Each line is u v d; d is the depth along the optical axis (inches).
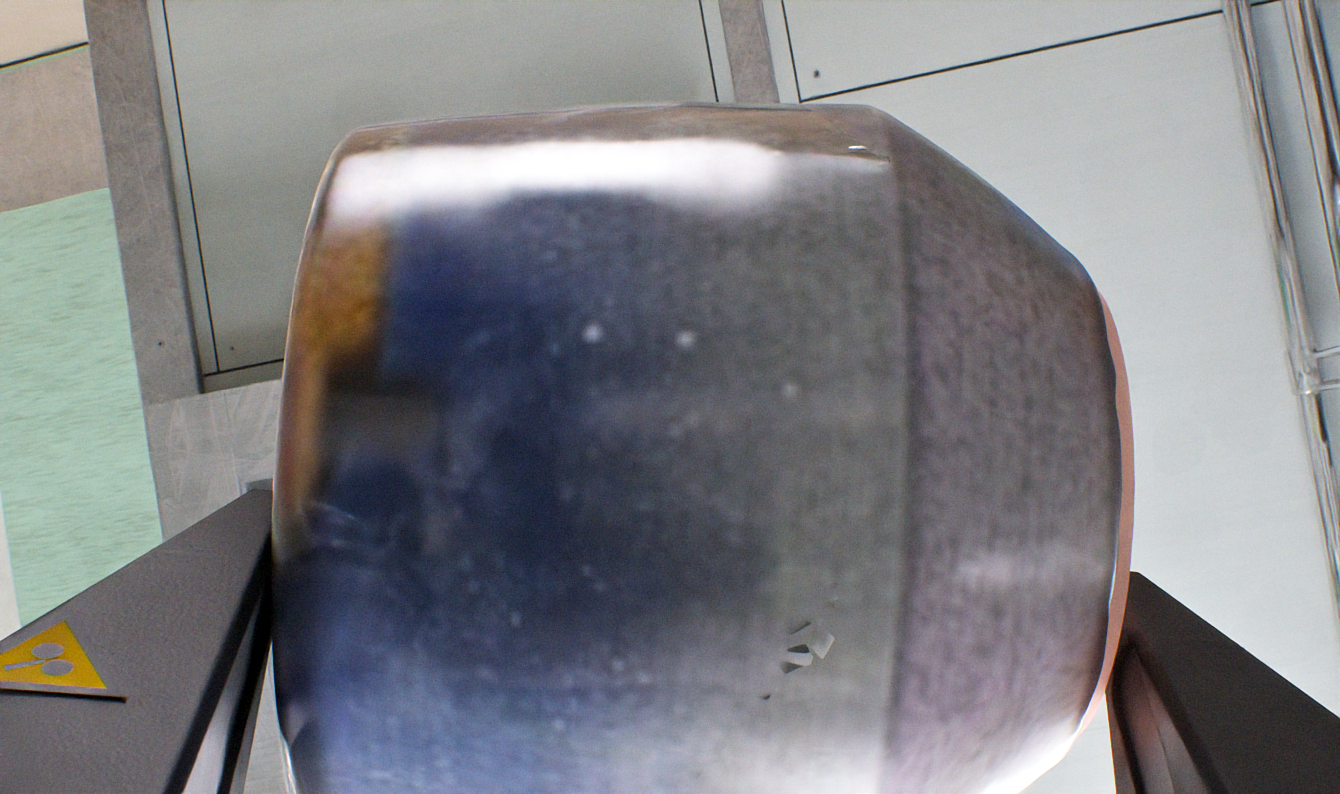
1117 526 5.88
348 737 5.72
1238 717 5.75
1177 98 62.84
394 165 6.01
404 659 5.54
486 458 5.41
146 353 71.53
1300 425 60.10
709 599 5.36
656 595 5.37
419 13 69.48
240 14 71.26
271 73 70.91
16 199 139.32
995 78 64.33
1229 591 62.24
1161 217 62.93
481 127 6.23
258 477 65.37
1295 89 61.90
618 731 5.54
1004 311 5.76
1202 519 62.49
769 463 5.33
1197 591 62.50
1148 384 62.97
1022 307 5.82
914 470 5.36
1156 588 6.58
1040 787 63.67
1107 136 63.39
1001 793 6.16
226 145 71.33
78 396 137.88
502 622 5.44
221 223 71.34
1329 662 61.42
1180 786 5.63
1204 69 62.63
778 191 5.74
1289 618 61.75
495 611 5.44
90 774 4.73
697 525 5.34
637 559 5.36
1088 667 5.96
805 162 5.87
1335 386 53.11
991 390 5.58
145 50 71.71
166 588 5.72
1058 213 63.76
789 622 5.36
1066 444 5.73
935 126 64.81
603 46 67.74
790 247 5.58
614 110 6.32
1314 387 57.81
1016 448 5.60
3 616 141.20
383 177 5.95
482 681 5.52
